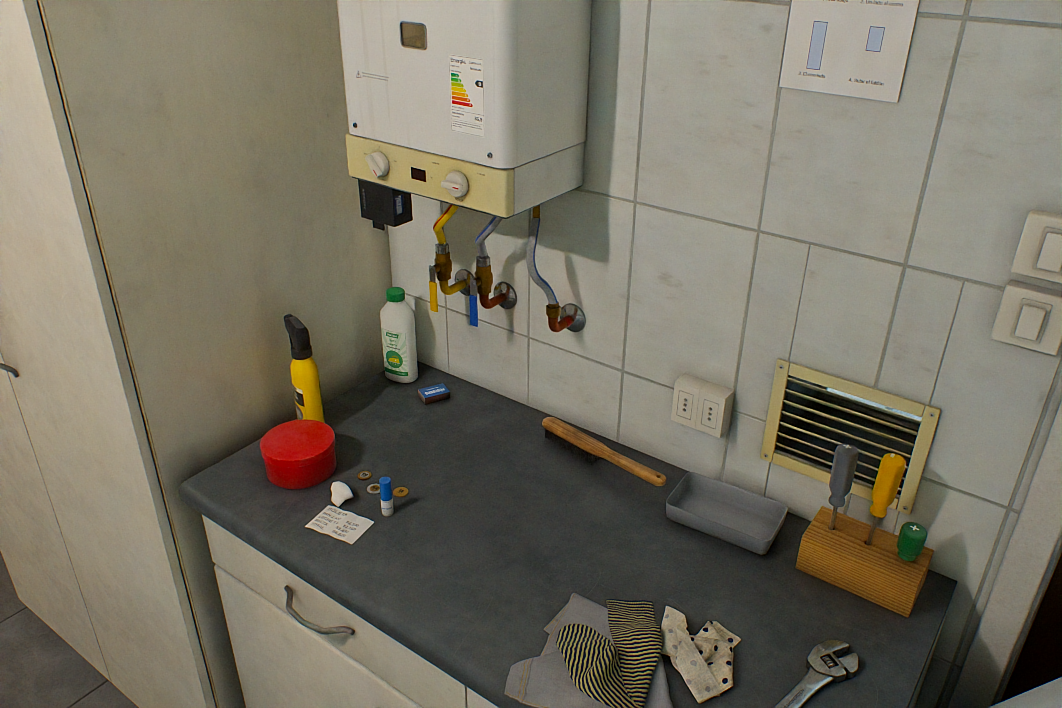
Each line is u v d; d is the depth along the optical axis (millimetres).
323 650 1372
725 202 1211
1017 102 950
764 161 1153
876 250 1109
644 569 1235
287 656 1469
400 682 1256
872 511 1166
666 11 1154
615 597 1186
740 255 1229
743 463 1371
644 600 1176
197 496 1376
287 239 1469
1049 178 960
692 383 1341
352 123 1312
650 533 1305
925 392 1143
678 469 1450
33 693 2092
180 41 1206
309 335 1444
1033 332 1003
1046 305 989
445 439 1520
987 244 1026
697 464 1429
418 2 1143
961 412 1124
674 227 1278
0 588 2402
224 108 1295
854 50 1027
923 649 1111
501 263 1520
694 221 1253
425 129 1225
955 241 1046
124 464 1415
